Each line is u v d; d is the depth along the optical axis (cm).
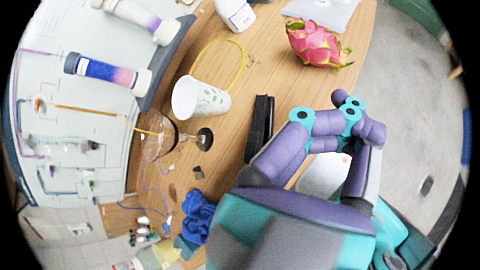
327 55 15.2
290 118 6.6
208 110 23.9
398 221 11.7
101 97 23.0
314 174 71.6
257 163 5.6
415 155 42.6
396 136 56.2
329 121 5.8
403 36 38.0
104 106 24.7
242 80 28.9
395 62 52.0
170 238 40.4
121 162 36.9
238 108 28.9
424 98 35.2
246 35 29.5
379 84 64.8
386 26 48.7
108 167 33.1
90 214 38.4
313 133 6.4
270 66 25.7
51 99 10.5
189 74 39.0
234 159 28.4
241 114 28.4
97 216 42.9
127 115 31.8
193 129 35.8
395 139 56.7
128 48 22.1
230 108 30.0
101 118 25.4
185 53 42.9
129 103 30.5
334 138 6.9
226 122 30.2
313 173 72.0
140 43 23.6
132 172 52.6
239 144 28.1
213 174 31.0
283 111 23.8
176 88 23.3
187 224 30.2
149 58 27.9
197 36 40.8
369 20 13.0
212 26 37.1
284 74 24.0
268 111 24.4
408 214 36.2
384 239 8.6
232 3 21.6
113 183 37.0
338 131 5.8
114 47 19.1
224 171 29.5
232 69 30.7
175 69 44.0
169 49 23.0
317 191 69.2
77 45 11.1
